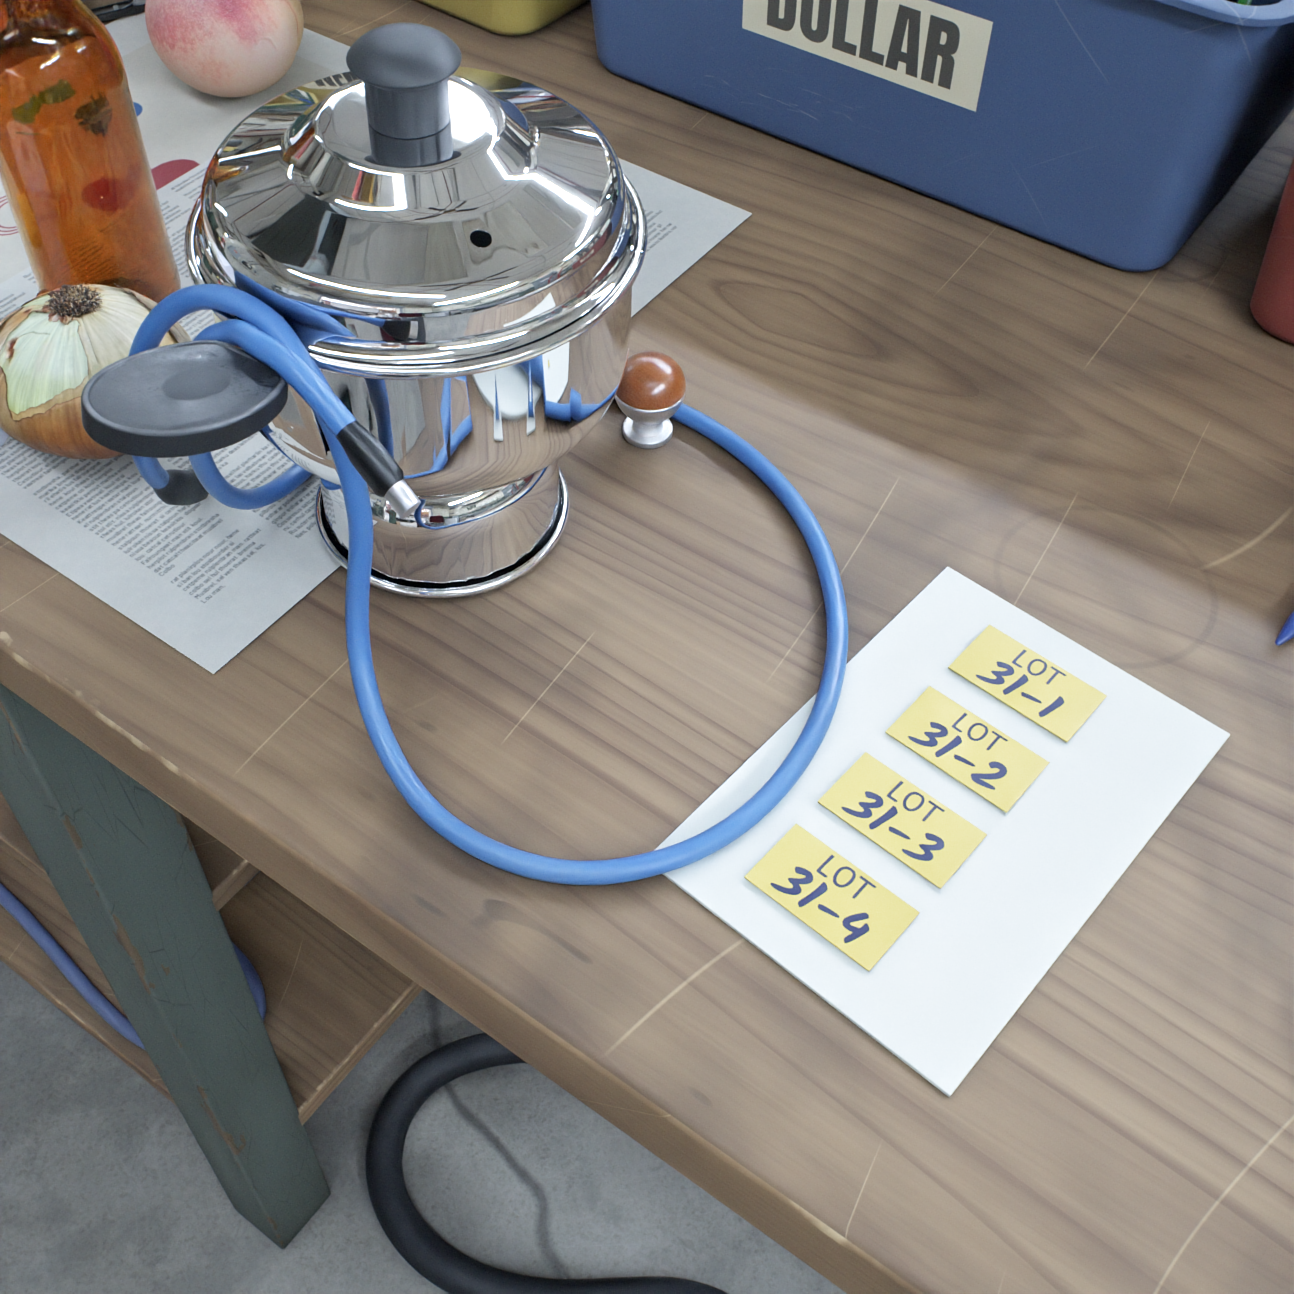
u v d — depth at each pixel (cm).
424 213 43.0
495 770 49.9
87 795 70.7
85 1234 122.5
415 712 51.4
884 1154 41.5
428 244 42.6
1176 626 54.6
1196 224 69.5
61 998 116.5
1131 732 51.1
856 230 70.8
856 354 64.7
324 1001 116.6
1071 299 67.5
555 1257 121.8
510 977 44.9
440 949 45.5
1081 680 52.4
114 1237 122.3
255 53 73.6
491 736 50.8
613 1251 122.2
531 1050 45.8
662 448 60.5
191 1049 91.6
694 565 56.2
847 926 45.8
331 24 83.2
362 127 44.2
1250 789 49.8
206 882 83.7
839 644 52.6
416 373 42.9
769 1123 42.0
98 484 58.5
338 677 52.4
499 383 44.5
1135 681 52.6
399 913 46.2
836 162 74.7
